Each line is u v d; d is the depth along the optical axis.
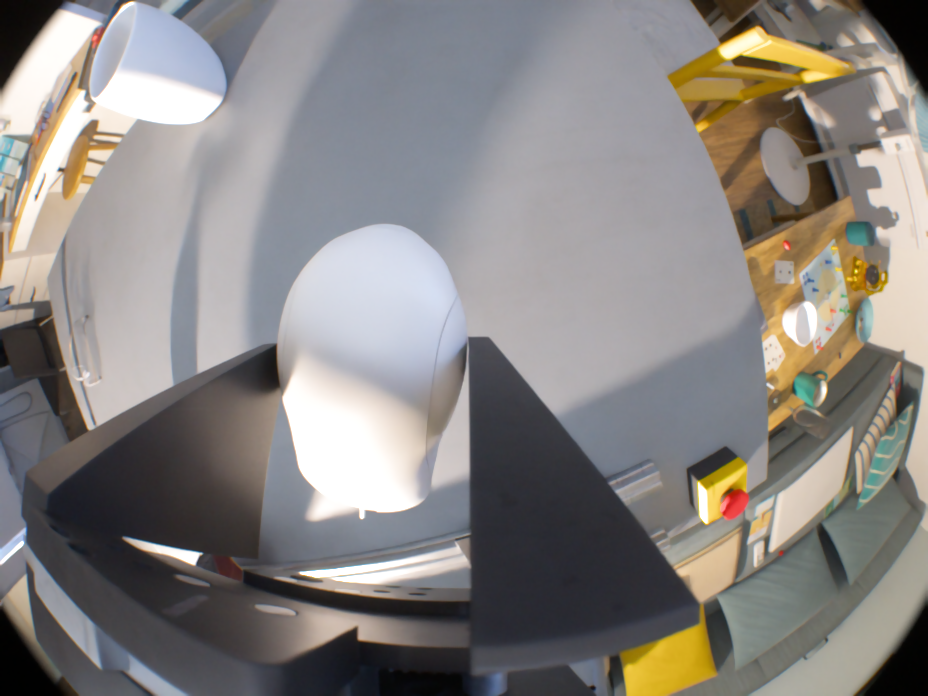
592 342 0.346
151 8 0.109
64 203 0.797
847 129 0.500
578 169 0.307
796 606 0.607
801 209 0.922
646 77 0.272
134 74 0.133
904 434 0.480
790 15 0.329
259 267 0.348
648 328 0.338
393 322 0.087
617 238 0.320
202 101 0.254
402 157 0.315
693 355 0.341
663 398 0.354
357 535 0.423
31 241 0.584
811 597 0.585
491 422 0.054
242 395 0.088
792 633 0.555
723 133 0.904
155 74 0.158
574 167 0.307
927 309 0.401
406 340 0.088
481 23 0.270
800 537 0.834
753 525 0.814
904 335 0.604
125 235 0.346
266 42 0.277
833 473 0.745
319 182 0.324
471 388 0.068
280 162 0.319
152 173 0.323
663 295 0.329
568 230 0.322
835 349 0.633
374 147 0.313
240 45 0.276
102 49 0.102
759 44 0.189
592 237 0.322
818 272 0.591
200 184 0.327
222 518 0.070
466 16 0.268
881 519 0.514
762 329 0.627
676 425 0.361
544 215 0.320
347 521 0.418
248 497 0.084
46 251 0.702
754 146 0.895
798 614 0.576
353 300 0.087
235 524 0.075
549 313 0.342
